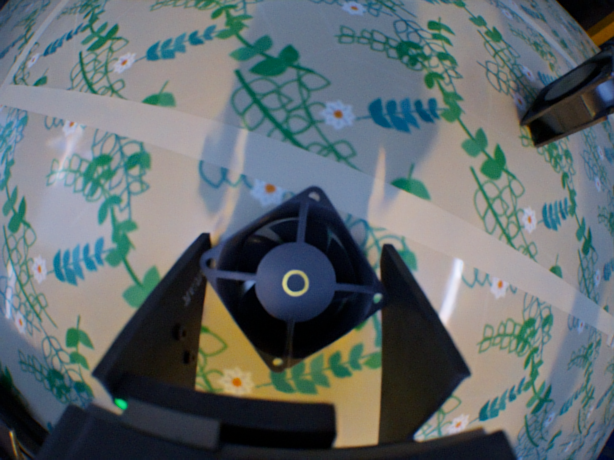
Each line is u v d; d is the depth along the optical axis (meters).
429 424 0.122
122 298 0.115
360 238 0.125
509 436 0.125
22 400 0.100
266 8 0.129
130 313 0.115
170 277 0.076
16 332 0.105
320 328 0.110
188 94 0.123
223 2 0.128
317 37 0.130
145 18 0.124
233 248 0.100
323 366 0.120
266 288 0.096
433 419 0.122
